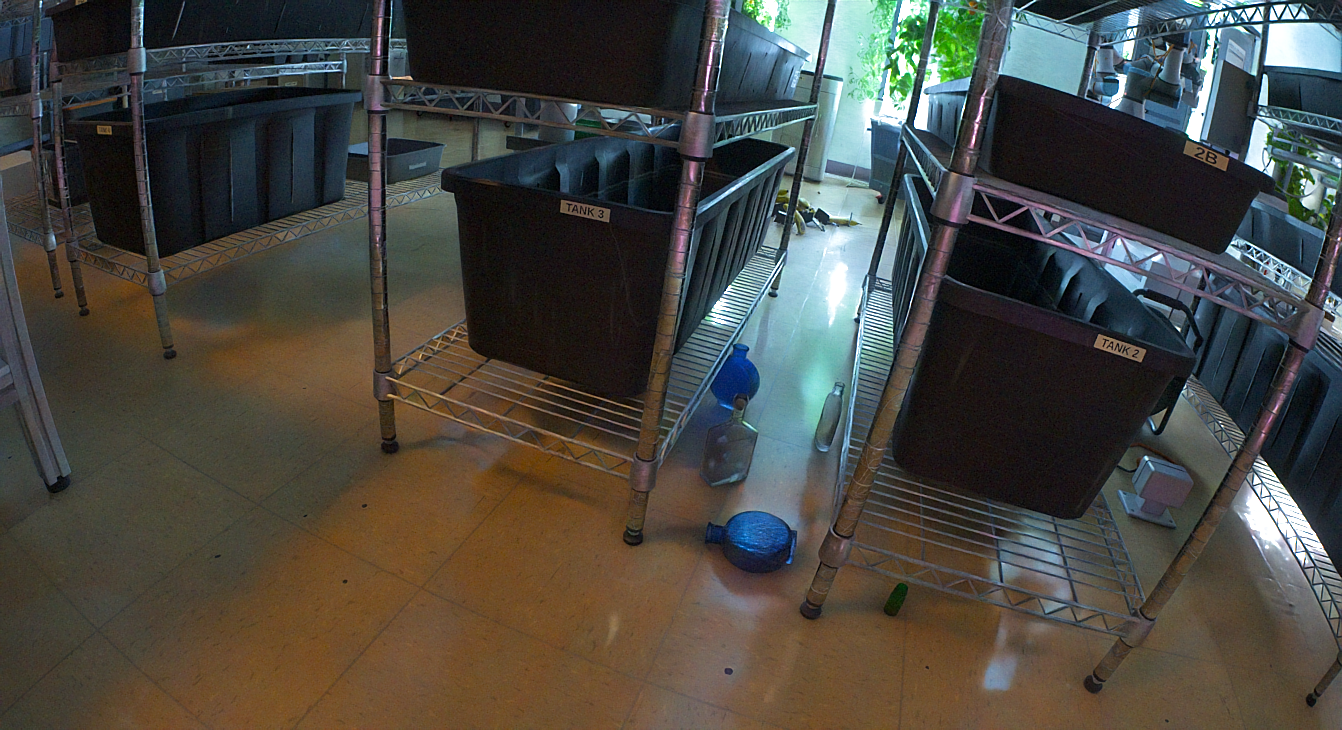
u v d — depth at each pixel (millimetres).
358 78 5614
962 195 548
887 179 3670
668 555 899
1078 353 710
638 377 959
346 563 788
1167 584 623
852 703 700
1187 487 1048
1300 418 967
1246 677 713
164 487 835
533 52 653
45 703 476
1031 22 3666
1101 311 978
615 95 650
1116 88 2158
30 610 571
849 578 896
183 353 1182
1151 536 1051
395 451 1016
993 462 825
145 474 849
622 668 716
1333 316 1671
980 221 556
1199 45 2452
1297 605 859
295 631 676
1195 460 1362
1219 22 2343
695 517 981
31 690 480
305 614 702
